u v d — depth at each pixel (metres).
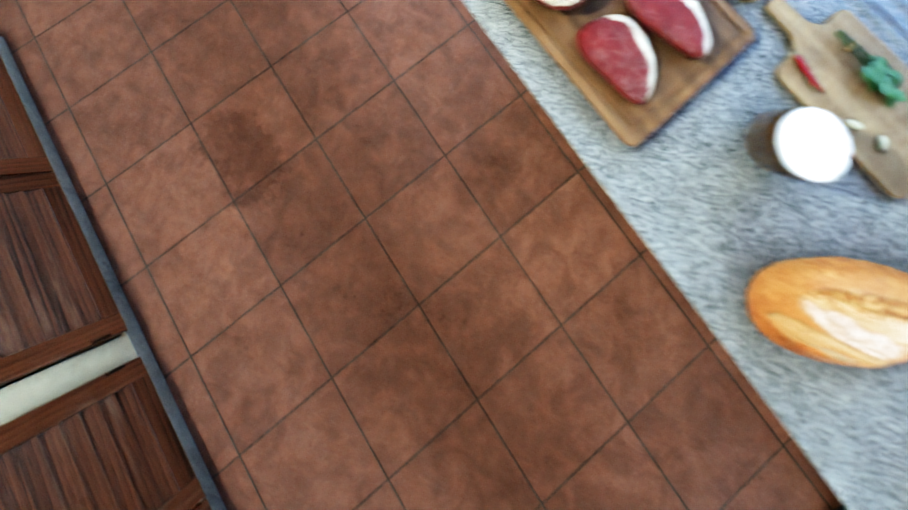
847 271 0.658
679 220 0.736
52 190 1.481
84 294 1.372
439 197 1.594
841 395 0.674
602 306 1.503
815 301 0.636
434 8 1.763
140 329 1.505
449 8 1.762
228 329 1.505
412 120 1.660
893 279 0.654
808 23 0.795
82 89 1.709
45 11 1.787
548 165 1.614
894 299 0.628
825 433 0.663
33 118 1.658
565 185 1.597
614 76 0.750
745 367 0.685
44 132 1.658
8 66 1.704
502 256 1.545
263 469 1.410
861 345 0.614
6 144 1.464
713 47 0.779
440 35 1.737
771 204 0.740
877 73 0.753
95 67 1.729
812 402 0.673
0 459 1.029
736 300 0.707
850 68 0.775
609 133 0.771
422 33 1.740
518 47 0.810
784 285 0.658
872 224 0.730
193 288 1.537
